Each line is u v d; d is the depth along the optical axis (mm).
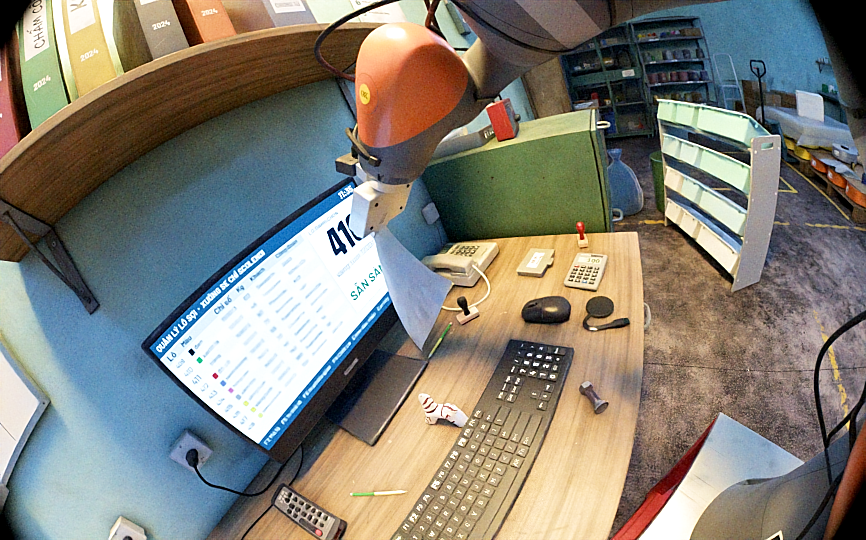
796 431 316
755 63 1331
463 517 306
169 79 209
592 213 716
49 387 176
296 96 582
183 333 311
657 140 2964
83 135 144
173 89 236
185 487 370
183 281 426
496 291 719
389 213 453
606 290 548
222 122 452
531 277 702
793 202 915
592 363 435
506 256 830
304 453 524
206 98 334
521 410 416
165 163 372
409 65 213
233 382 369
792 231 820
